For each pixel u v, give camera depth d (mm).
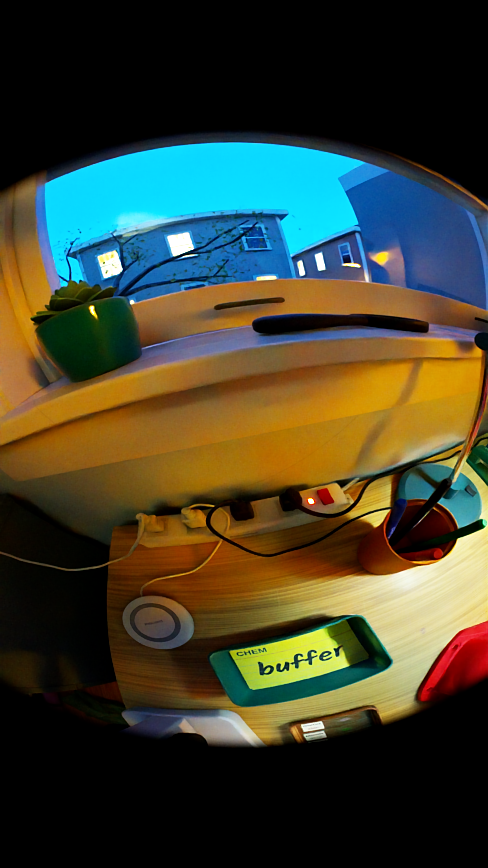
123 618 153
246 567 224
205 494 297
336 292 200
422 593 129
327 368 167
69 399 117
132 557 249
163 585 209
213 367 120
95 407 125
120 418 173
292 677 71
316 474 303
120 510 306
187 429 194
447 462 284
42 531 261
